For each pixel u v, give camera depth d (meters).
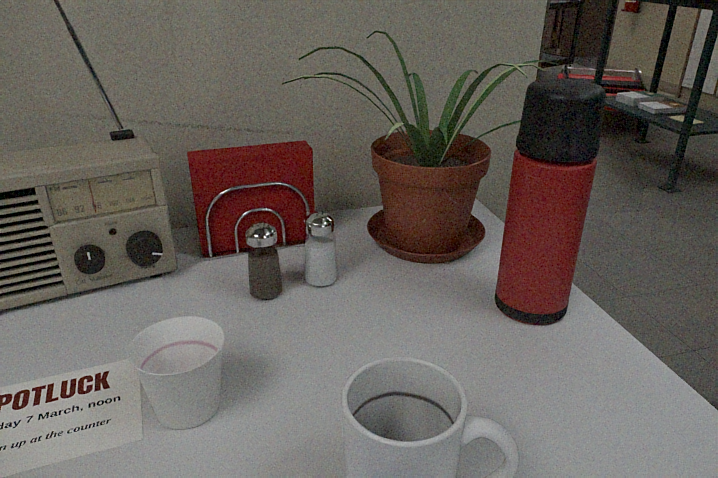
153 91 0.715
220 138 0.764
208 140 0.761
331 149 0.815
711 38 2.509
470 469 0.424
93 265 0.601
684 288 2.028
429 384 0.392
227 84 0.736
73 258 0.604
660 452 0.439
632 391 0.499
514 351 0.548
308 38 0.738
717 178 3.000
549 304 0.572
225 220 0.695
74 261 0.601
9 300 0.590
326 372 0.519
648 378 0.515
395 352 0.545
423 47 0.785
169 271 0.663
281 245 0.729
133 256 0.615
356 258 0.708
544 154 0.505
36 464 0.424
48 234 0.590
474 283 0.658
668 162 3.219
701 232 2.429
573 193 0.517
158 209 0.625
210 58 0.716
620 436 0.453
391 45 0.771
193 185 0.663
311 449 0.440
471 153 0.737
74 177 0.571
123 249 0.625
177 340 0.482
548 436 0.453
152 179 0.610
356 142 0.820
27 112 0.686
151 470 0.421
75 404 0.480
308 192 0.715
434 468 0.337
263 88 0.750
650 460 0.432
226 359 0.534
